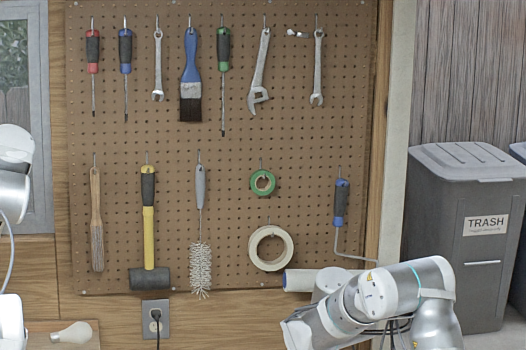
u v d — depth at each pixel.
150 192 2.303
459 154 4.755
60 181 2.323
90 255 2.369
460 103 5.150
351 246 2.491
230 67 2.315
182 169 2.345
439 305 1.845
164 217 2.374
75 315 2.436
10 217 1.828
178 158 2.335
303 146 2.384
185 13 2.231
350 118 2.385
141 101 2.276
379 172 2.469
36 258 2.371
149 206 2.315
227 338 2.534
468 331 4.855
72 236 2.345
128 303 2.452
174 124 2.308
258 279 2.471
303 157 2.393
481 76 5.124
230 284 2.461
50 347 2.345
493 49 5.089
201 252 2.420
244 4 2.252
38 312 2.415
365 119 2.393
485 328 4.874
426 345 1.814
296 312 2.118
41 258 2.373
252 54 2.291
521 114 5.237
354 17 2.308
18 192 1.818
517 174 4.585
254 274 2.465
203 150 2.341
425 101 5.108
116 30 2.214
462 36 5.036
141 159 2.319
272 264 2.412
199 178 2.320
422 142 5.177
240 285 2.467
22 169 1.884
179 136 2.319
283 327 2.186
